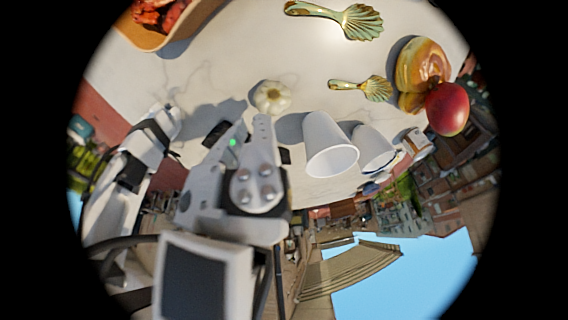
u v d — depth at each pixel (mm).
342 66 113
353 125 205
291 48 97
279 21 69
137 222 2577
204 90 125
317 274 2573
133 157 63
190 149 220
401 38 57
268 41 88
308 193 530
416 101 100
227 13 53
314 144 141
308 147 153
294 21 69
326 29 75
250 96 148
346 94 150
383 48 78
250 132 206
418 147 179
